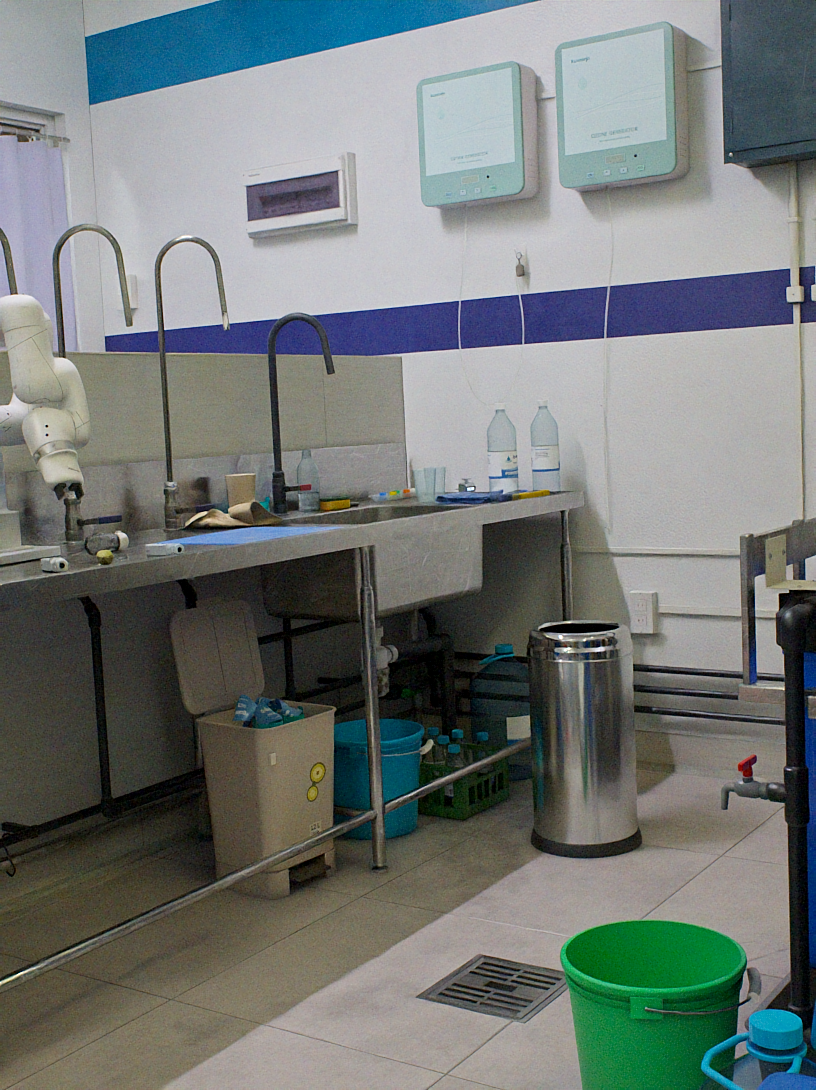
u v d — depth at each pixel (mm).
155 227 4821
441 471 4267
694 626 3854
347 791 3422
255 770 3001
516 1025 2361
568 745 3205
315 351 4489
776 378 3651
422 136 4062
